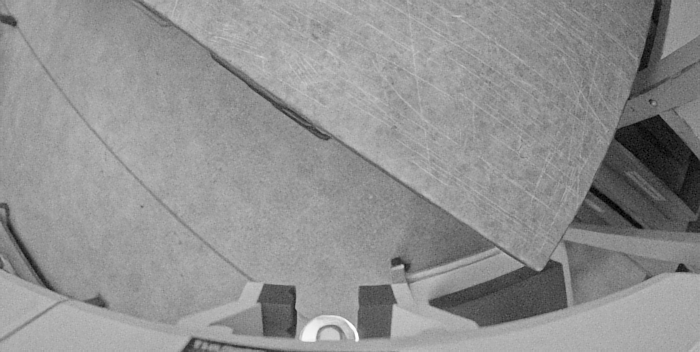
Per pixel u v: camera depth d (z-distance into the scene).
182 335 0.060
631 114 0.335
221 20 0.277
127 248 1.118
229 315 0.085
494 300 0.685
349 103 0.255
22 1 1.429
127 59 1.249
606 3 0.247
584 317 0.059
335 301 1.022
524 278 0.694
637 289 0.063
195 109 1.179
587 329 0.054
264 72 0.265
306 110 0.257
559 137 0.234
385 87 0.254
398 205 1.058
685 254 0.298
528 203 0.229
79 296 1.101
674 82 0.238
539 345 0.053
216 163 1.138
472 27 0.255
